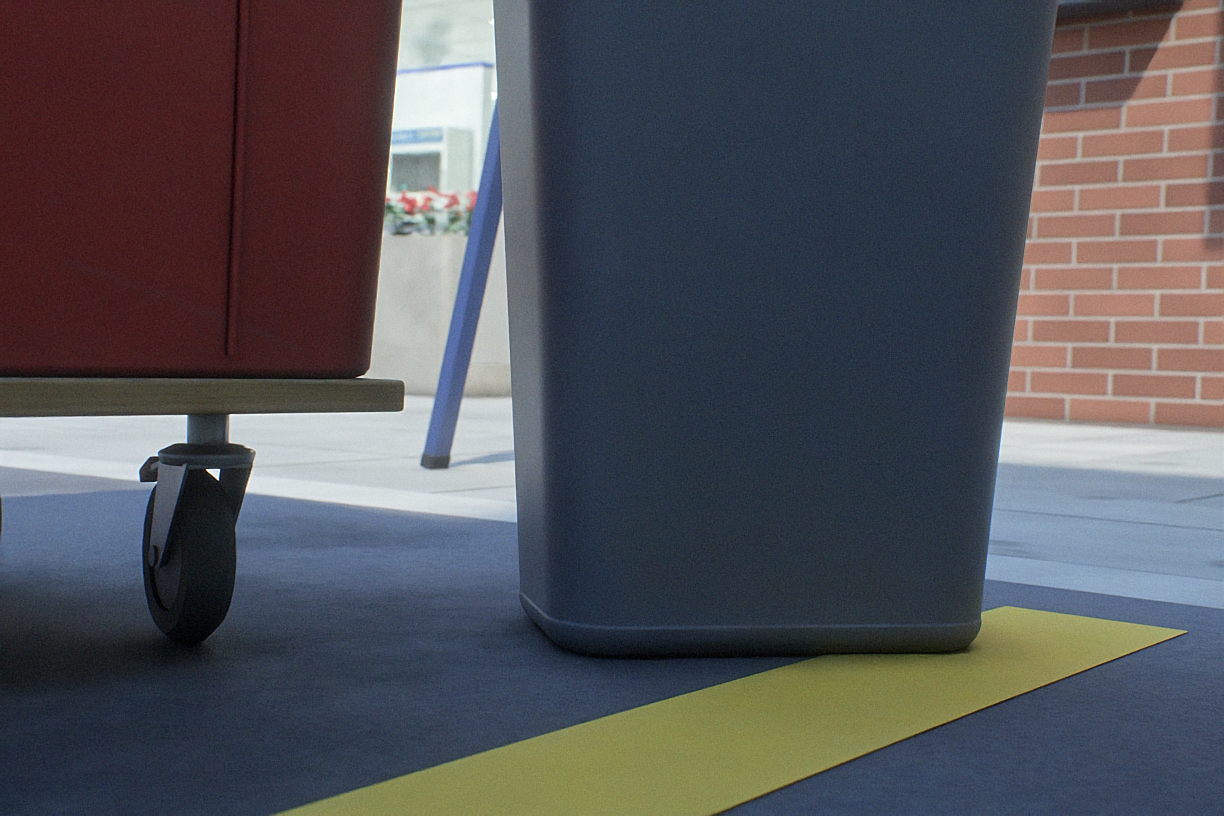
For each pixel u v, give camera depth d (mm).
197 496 865
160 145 764
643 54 832
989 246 889
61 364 738
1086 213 4103
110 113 744
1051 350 4159
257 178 804
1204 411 3936
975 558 914
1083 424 4112
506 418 3629
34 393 723
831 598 890
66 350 739
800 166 858
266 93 804
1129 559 1390
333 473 2034
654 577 864
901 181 873
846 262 870
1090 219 4097
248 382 805
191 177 777
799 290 866
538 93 856
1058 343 4148
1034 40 887
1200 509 1886
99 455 2228
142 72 754
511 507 1656
